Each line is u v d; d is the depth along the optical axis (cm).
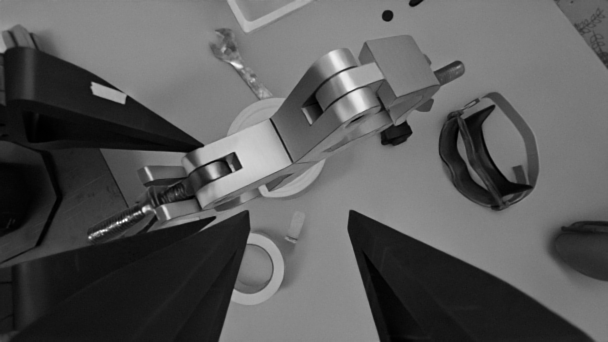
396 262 7.4
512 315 5.2
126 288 6.0
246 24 55.8
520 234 51.1
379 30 56.4
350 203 52.5
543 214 51.4
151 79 56.4
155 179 14.5
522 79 54.5
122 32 57.8
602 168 52.1
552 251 50.6
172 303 5.8
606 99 53.6
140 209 16.1
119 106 12.0
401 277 7.1
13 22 58.7
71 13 58.6
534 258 50.5
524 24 55.8
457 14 56.4
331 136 13.8
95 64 57.1
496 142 53.1
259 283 51.3
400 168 53.0
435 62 55.3
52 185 48.8
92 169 49.8
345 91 12.2
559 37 55.3
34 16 58.7
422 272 6.7
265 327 50.3
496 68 54.8
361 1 57.2
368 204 52.4
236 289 47.5
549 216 51.3
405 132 50.7
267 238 48.4
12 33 54.7
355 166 53.3
